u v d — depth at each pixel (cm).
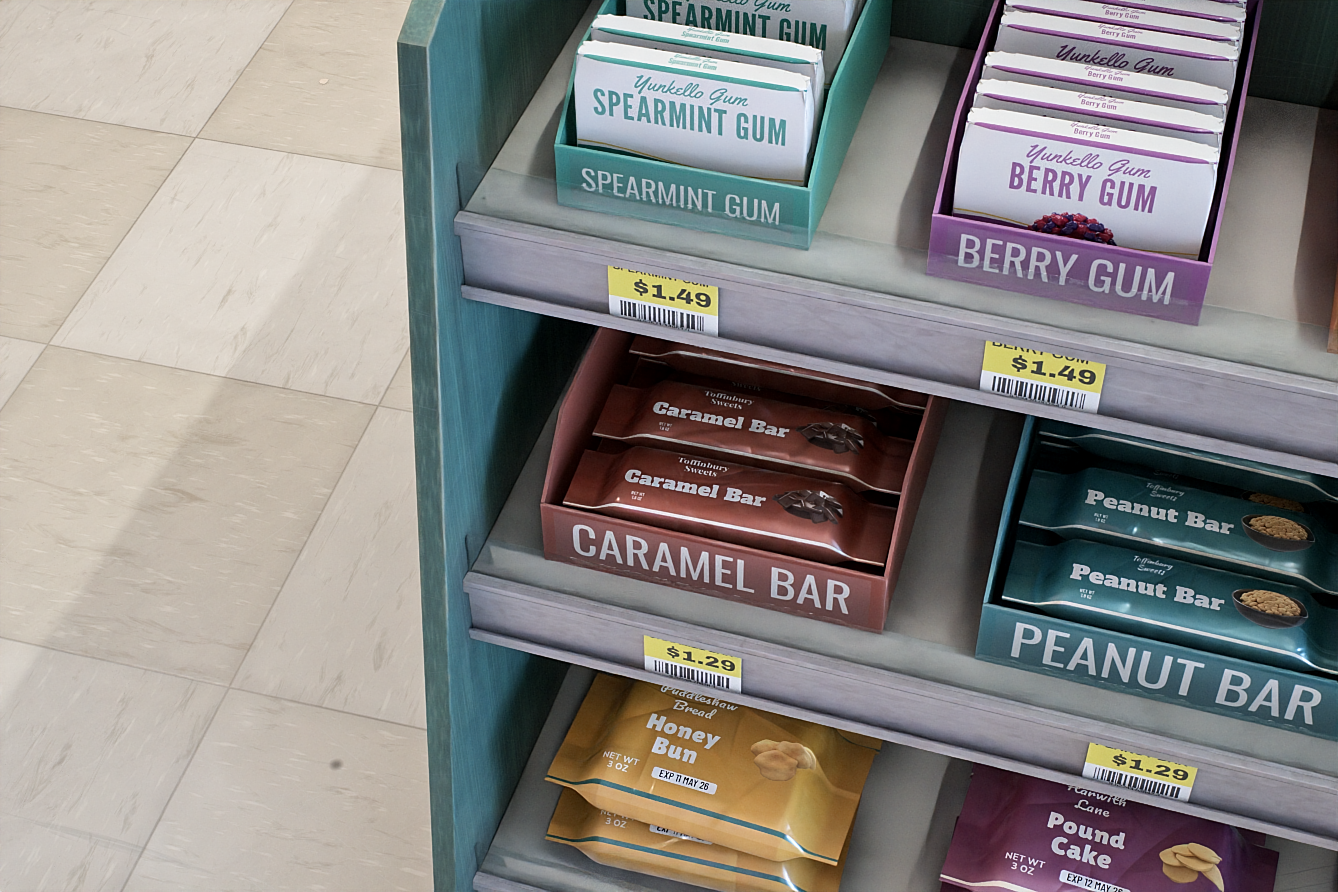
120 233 183.5
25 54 203.7
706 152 71.6
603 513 82.4
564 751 93.6
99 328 174.4
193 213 185.4
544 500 82.4
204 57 203.0
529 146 76.9
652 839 92.8
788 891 92.0
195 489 160.8
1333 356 68.2
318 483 161.1
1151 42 70.4
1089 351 68.6
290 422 166.0
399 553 155.7
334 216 184.9
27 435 165.3
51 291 177.9
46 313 175.9
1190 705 78.8
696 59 70.0
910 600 83.0
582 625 84.0
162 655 148.9
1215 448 69.9
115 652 149.1
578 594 83.4
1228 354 68.4
